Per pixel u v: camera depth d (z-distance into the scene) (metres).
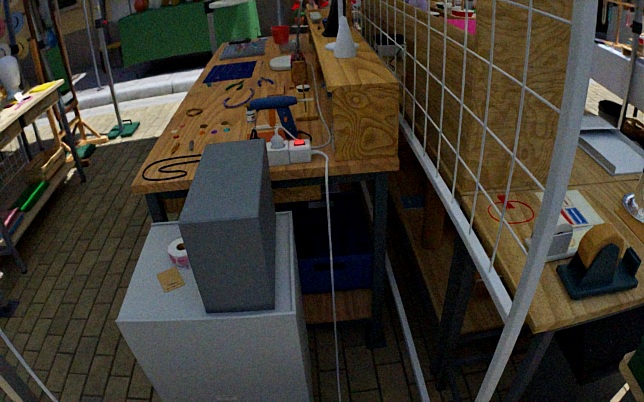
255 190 0.758
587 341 0.899
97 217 2.293
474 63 0.774
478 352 1.416
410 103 1.406
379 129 1.036
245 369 0.881
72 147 2.527
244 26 4.285
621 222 0.791
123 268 1.902
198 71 4.417
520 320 0.538
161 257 0.956
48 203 2.471
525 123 0.843
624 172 0.958
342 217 1.808
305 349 1.078
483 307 1.374
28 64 5.473
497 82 0.789
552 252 0.702
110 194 2.511
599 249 0.589
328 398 1.311
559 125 0.394
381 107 1.004
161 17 4.121
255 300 0.792
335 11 1.387
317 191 1.156
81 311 1.654
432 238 1.617
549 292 0.651
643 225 0.770
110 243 2.074
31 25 2.283
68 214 2.340
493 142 0.864
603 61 2.513
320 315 1.422
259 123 1.320
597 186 0.920
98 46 5.543
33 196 2.170
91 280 1.830
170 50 4.335
